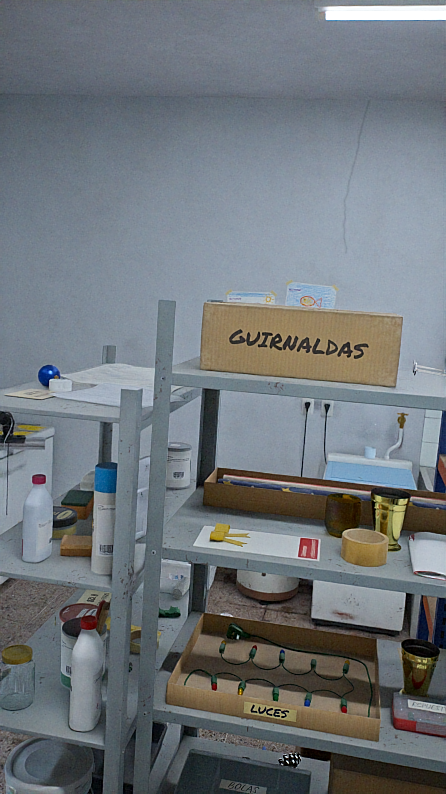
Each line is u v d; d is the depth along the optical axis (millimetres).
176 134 4275
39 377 1723
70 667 1703
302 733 1442
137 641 1967
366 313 1457
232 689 1576
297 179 4174
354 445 4325
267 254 4268
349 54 3313
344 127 4083
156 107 4276
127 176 4368
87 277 4507
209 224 4311
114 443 4627
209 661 1688
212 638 1800
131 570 1464
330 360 1396
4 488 4036
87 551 1614
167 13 2964
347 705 1544
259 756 1944
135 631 1976
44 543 1570
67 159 4427
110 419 1412
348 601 3863
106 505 1493
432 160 4016
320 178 4148
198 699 1493
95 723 1571
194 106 4231
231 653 1732
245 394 4413
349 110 4066
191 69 3703
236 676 1626
